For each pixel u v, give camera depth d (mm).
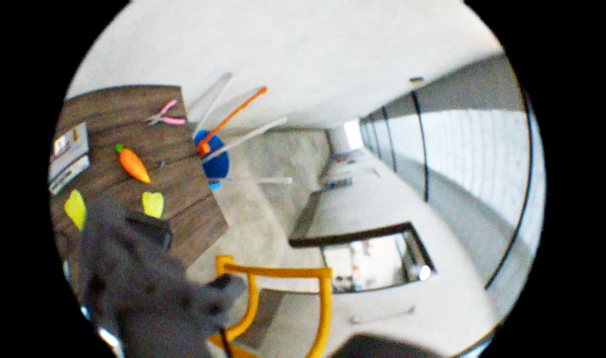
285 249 2488
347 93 1386
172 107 348
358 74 853
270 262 2015
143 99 240
